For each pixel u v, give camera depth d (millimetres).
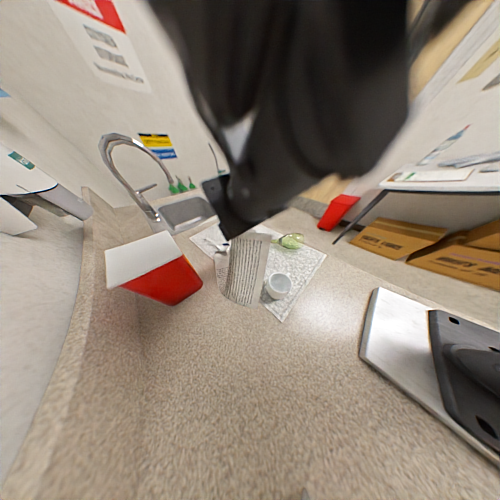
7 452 164
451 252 1232
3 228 267
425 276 1330
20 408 176
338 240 1616
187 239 505
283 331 268
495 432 197
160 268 214
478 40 1087
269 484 180
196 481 184
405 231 1350
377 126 57
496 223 1192
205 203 796
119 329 245
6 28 1067
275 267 383
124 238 521
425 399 211
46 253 291
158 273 218
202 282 349
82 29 1145
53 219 374
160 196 1792
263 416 203
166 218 763
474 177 983
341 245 1664
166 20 54
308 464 186
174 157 1656
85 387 177
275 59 51
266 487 179
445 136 1222
